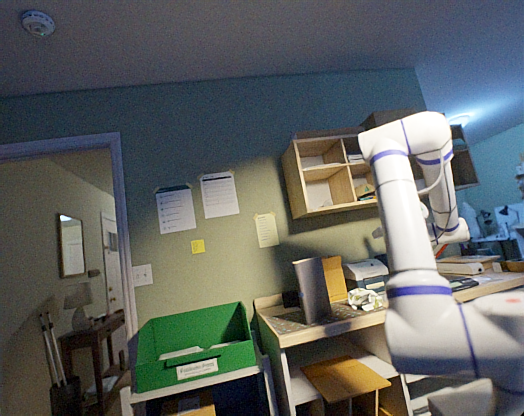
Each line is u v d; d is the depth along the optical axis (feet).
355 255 5.984
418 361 2.052
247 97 6.315
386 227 2.645
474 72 7.947
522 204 14.486
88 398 7.990
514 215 14.940
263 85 6.435
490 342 1.837
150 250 5.384
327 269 5.013
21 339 6.311
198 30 4.820
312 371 4.109
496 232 16.196
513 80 8.846
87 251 10.556
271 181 6.018
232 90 6.293
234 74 6.238
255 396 4.696
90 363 9.449
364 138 3.105
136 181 5.592
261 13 4.697
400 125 2.920
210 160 5.905
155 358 4.845
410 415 3.677
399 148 2.899
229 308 5.269
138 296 5.196
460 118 11.437
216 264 5.520
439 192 3.337
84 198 10.949
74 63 5.018
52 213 8.474
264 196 5.931
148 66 5.478
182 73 5.881
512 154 14.720
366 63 6.671
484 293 4.040
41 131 5.494
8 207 6.544
